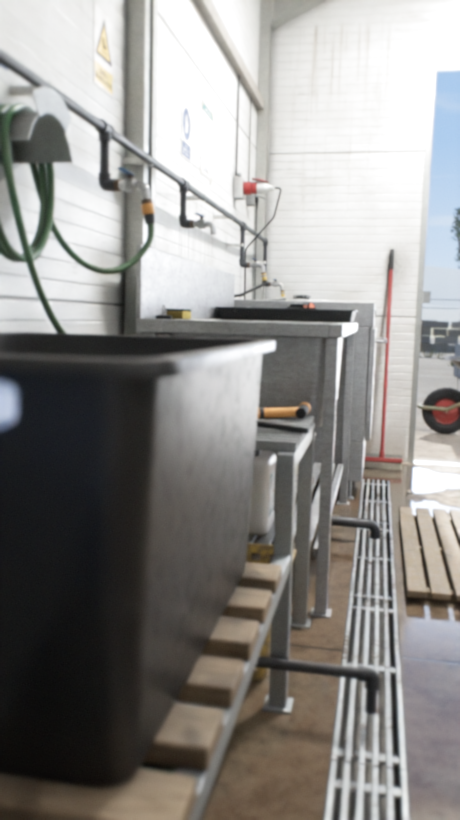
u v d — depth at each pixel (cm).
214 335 223.9
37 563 74.2
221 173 363.8
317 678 185.7
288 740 158.0
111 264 222.5
